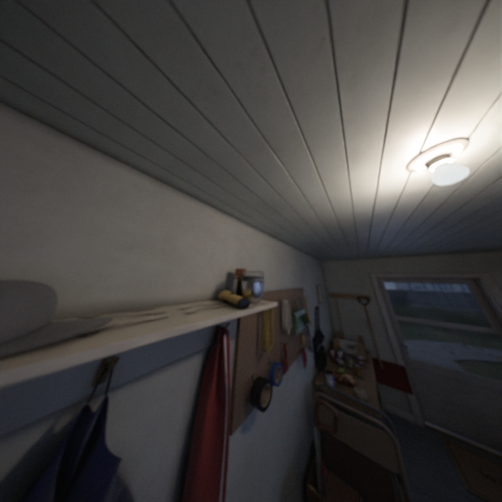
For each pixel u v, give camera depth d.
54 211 0.325
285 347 0.865
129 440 0.336
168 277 0.485
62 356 0.163
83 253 0.345
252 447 0.595
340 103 0.289
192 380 0.472
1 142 0.291
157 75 0.254
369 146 0.379
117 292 0.377
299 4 0.186
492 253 1.531
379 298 1.934
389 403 1.582
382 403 1.518
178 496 0.382
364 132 0.344
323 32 0.206
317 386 1.057
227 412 0.422
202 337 0.513
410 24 0.198
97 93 0.282
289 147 0.387
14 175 0.294
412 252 1.717
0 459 0.227
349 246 1.490
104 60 0.238
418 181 0.507
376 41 0.213
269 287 0.989
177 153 0.414
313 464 0.865
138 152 0.414
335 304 2.225
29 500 0.197
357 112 0.303
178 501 0.379
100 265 0.363
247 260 0.859
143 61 0.238
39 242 0.300
